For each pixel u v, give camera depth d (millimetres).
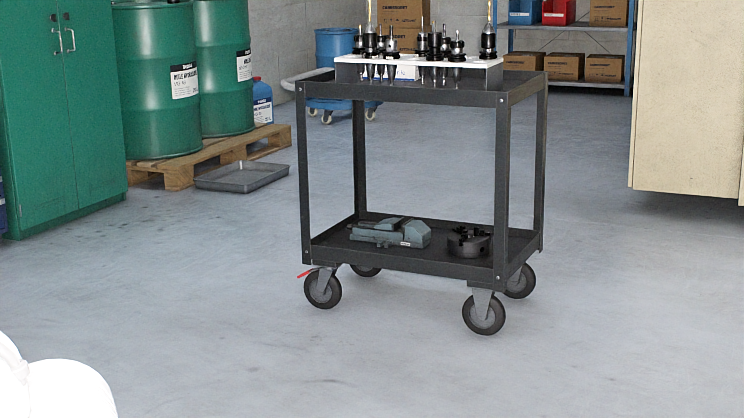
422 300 3886
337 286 3752
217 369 3315
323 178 5805
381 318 3716
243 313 3792
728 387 3121
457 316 3720
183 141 5782
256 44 7853
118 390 3181
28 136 4692
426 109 7912
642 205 5121
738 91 4638
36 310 3869
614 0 8224
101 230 4883
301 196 3667
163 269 4303
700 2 4608
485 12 9131
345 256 3657
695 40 4660
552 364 3302
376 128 7209
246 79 6349
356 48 3593
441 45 3387
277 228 4856
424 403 3050
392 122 7417
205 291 4031
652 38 4741
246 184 5466
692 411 2973
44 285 4140
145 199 5429
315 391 3143
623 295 3898
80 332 3647
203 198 5425
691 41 4669
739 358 3324
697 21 4635
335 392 3134
